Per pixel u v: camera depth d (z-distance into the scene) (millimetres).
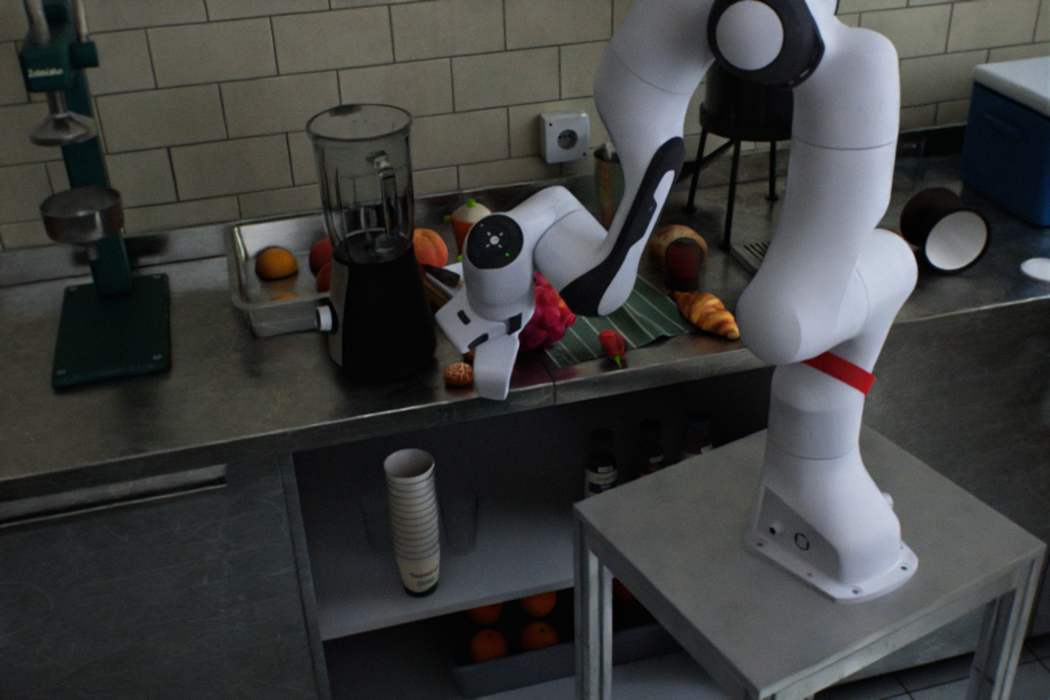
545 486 2150
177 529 1639
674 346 1744
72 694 1728
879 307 1318
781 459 1417
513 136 2135
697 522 1517
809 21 1133
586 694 1701
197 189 2024
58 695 1722
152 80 1915
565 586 1935
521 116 2121
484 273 1374
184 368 1732
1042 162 2014
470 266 1383
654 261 1958
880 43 1174
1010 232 2051
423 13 1983
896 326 1789
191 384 1692
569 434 2294
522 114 2119
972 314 1819
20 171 1928
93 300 1897
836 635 1334
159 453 1549
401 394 1651
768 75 1154
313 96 2000
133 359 1728
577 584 1619
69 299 1902
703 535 1494
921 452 1966
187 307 1900
